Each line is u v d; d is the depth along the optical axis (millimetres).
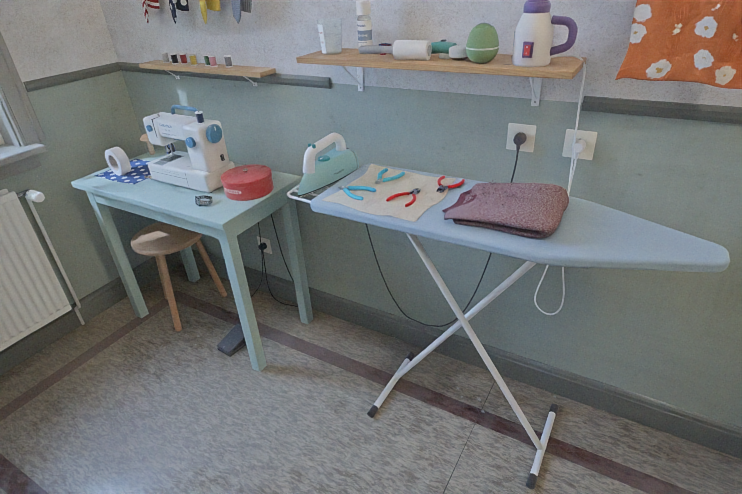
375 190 1446
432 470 1604
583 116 1340
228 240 1694
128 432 1803
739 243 1293
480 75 1430
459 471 1596
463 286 1849
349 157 1615
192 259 2595
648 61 1108
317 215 2072
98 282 2420
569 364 1771
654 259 1073
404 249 1912
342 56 1477
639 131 1286
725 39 1015
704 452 1608
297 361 2077
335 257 2142
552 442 1671
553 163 1445
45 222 2135
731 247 1308
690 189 1291
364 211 1348
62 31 2023
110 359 2151
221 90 2006
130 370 2084
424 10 1422
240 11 1659
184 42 1982
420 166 1689
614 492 1507
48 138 2069
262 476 1618
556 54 1299
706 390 1545
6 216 1904
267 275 2457
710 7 1004
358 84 1653
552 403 1814
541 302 1704
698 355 1502
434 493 1535
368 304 2181
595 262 1090
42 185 2090
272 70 1794
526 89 1383
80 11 2067
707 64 1050
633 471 1563
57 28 2004
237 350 2145
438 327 2024
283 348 2152
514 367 1892
